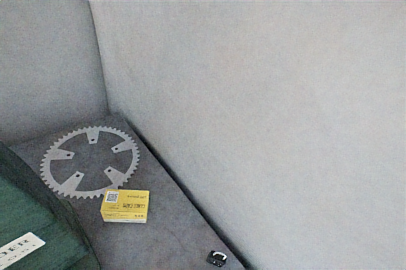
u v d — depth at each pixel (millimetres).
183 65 329
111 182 467
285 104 225
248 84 251
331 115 194
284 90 220
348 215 222
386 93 163
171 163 520
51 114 614
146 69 423
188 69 324
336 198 224
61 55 530
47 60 520
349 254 243
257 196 322
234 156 324
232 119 295
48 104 590
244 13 218
